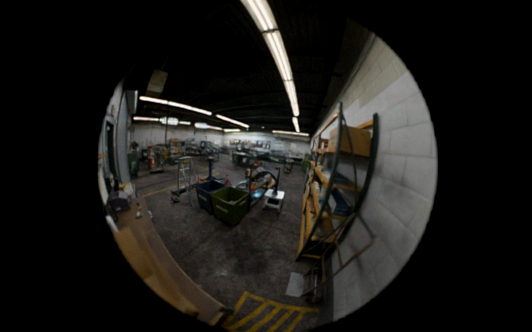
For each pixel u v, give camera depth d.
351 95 1.029
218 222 1.720
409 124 0.188
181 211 1.655
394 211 0.279
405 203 0.204
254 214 2.207
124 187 0.432
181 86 2.513
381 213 0.401
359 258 0.396
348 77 0.972
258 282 0.716
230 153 8.874
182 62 1.278
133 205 0.420
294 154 10.070
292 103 2.899
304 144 9.562
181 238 1.036
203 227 1.469
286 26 0.701
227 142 12.840
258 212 2.305
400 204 0.244
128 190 0.505
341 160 1.525
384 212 0.372
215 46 1.138
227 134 12.620
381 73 0.284
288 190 3.831
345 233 0.777
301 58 1.553
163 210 1.418
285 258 1.126
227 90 3.573
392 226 0.248
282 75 1.537
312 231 0.918
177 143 6.903
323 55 1.219
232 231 1.576
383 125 0.472
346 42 0.540
